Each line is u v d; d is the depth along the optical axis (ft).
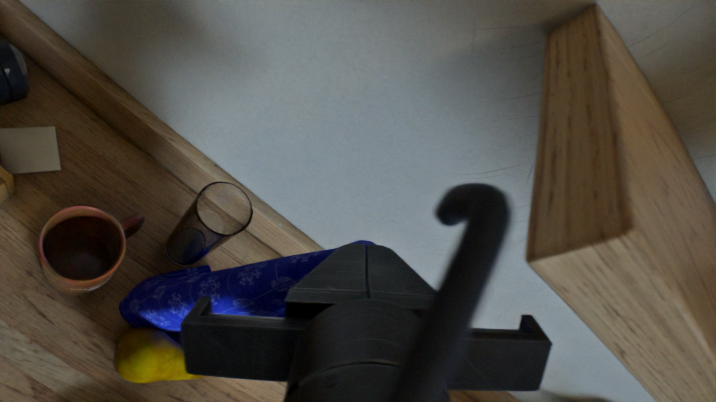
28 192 1.374
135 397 1.385
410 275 0.676
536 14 0.841
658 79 0.835
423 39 0.982
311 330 0.469
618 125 0.490
